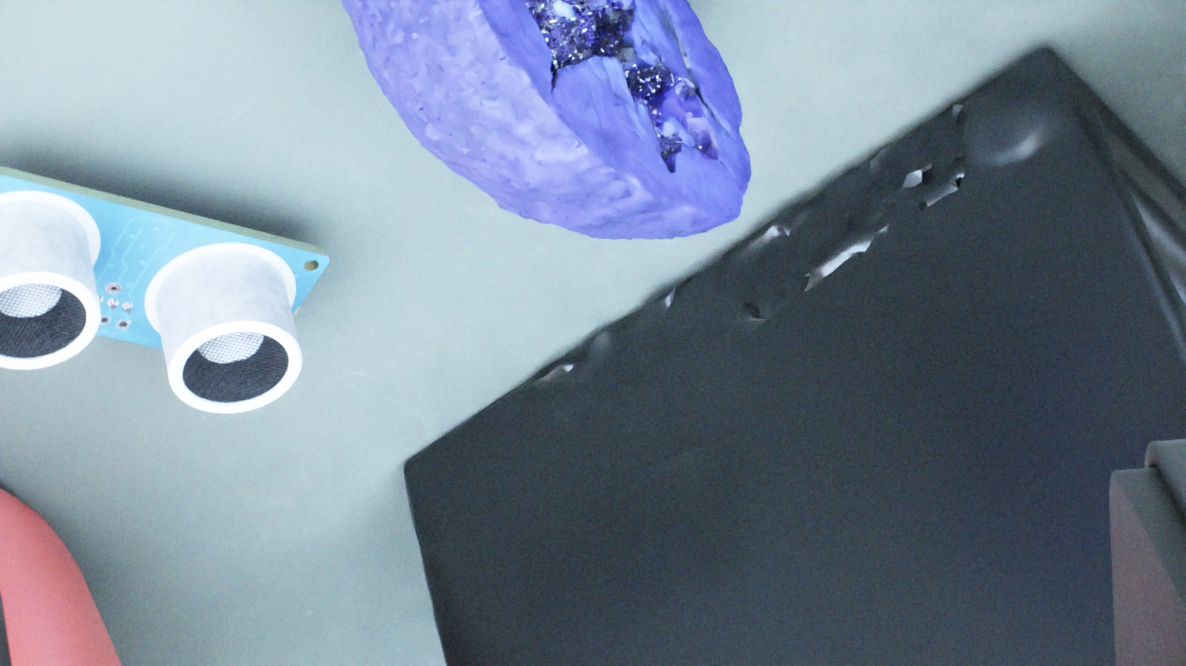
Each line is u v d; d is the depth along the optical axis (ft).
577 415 1.347
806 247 1.316
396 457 1.399
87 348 1.304
